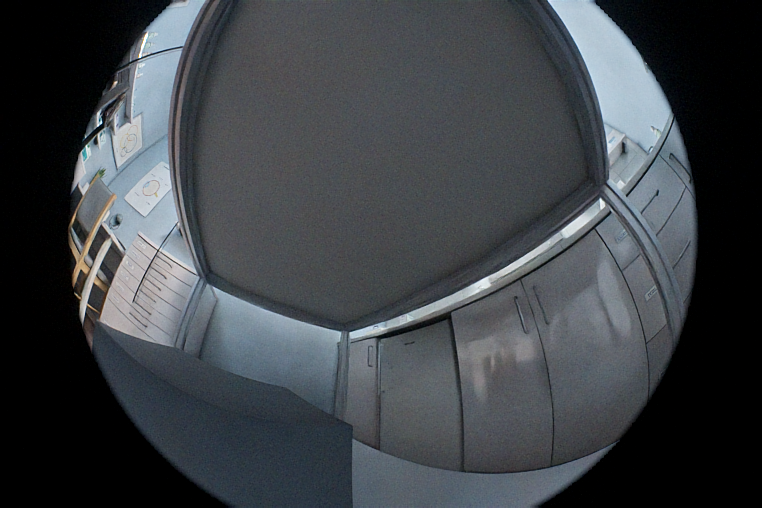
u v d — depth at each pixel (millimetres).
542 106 207
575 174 293
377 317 825
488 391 444
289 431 101
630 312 162
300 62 185
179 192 279
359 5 122
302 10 116
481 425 370
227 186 340
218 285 679
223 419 69
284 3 97
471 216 413
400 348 929
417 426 560
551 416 211
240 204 382
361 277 616
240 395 143
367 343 1166
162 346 137
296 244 492
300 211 405
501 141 275
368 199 383
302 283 666
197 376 123
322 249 507
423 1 114
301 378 1116
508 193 359
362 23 147
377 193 372
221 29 90
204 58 115
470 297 714
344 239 475
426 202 387
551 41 93
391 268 573
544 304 450
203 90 170
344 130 276
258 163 308
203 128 227
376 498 103
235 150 280
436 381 649
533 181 328
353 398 974
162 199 959
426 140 288
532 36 114
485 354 542
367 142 293
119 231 466
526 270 553
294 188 358
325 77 209
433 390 632
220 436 52
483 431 347
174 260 650
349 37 163
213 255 558
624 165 440
